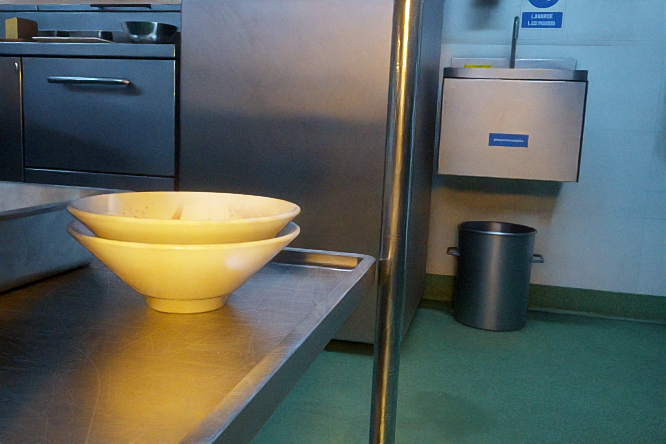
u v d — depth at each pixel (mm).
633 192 2284
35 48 1997
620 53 2235
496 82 1989
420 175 2008
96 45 1944
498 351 1948
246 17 1801
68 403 296
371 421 601
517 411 1534
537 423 1475
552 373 1788
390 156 560
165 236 386
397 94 550
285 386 327
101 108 1974
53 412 286
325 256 599
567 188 2337
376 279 1810
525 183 2371
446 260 2482
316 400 1546
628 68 2235
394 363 587
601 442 1396
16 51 2015
